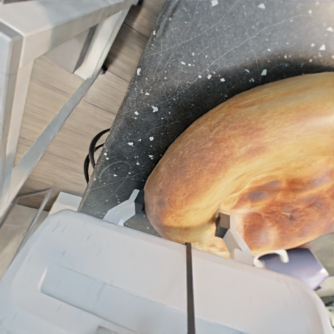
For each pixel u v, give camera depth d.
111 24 0.616
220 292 0.103
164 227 0.148
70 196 1.800
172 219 0.134
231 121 0.086
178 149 0.100
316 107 0.076
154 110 0.116
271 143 0.085
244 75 0.100
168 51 0.091
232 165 0.093
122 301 0.097
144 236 0.127
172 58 0.093
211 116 0.091
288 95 0.080
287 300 0.102
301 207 0.161
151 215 0.146
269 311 0.097
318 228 0.162
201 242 0.173
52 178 1.617
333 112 0.075
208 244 0.177
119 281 0.103
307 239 0.174
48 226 0.125
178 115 0.119
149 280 0.105
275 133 0.082
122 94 1.032
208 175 0.097
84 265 0.108
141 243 0.122
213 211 0.155
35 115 1.129
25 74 0.155
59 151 1.366
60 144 1.314
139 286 0.102
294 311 0.097
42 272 0.102
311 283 0.277
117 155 0.146
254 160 0.093
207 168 0.095
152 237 0.127
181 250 0.121
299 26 0.082
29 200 1.904
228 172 0.096
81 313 0.089
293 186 0.144
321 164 0.118
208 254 0.121
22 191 1.775
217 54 0.092
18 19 0.126
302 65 0.095
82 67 0.721
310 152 0.095
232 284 0.106
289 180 0.141
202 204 0.122
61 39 0.187
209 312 0.095
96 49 0.674
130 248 0.119
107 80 0.972
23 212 1.939
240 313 0.095
